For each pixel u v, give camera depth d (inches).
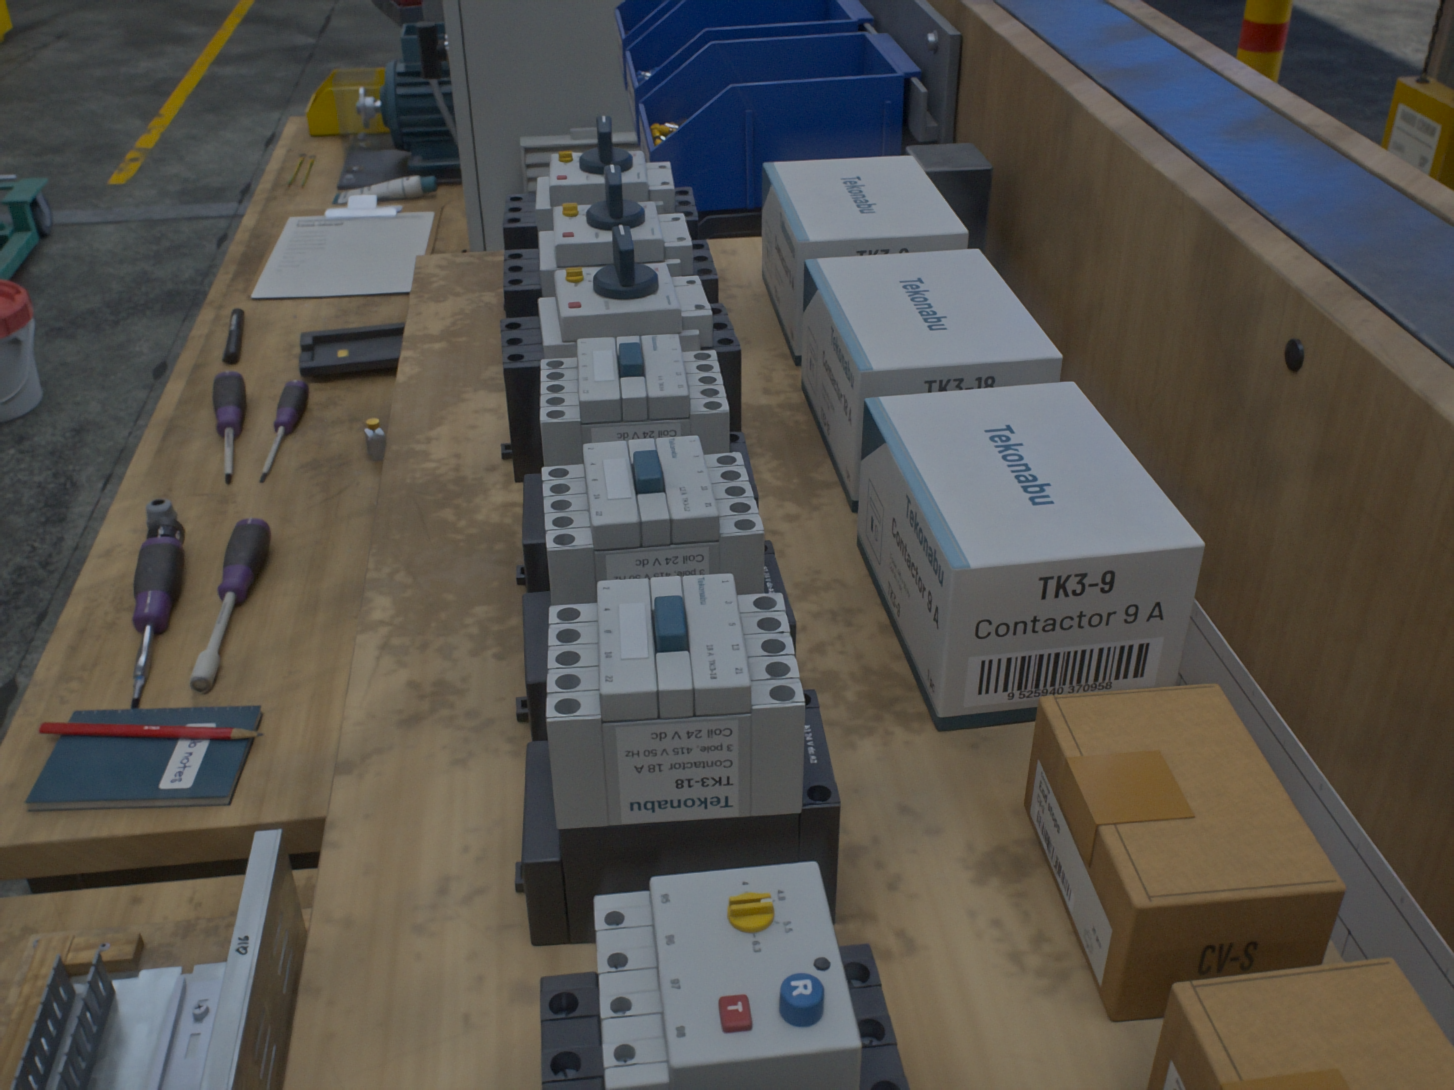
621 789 13.15
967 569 15.64
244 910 31.54
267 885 32.16
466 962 14.05
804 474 21.99
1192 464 21.50
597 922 10.99
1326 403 17.54
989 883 14.86
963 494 16.90
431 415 23.75
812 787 13.74
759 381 24.69
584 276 21.71
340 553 52.49
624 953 10.73
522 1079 12.92
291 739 43.77
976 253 23.28
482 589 19.46
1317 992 11.72
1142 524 16.30
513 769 16.41
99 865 40.88
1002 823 15.60
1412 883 16.42
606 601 13.70
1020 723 17.00
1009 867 15.05
